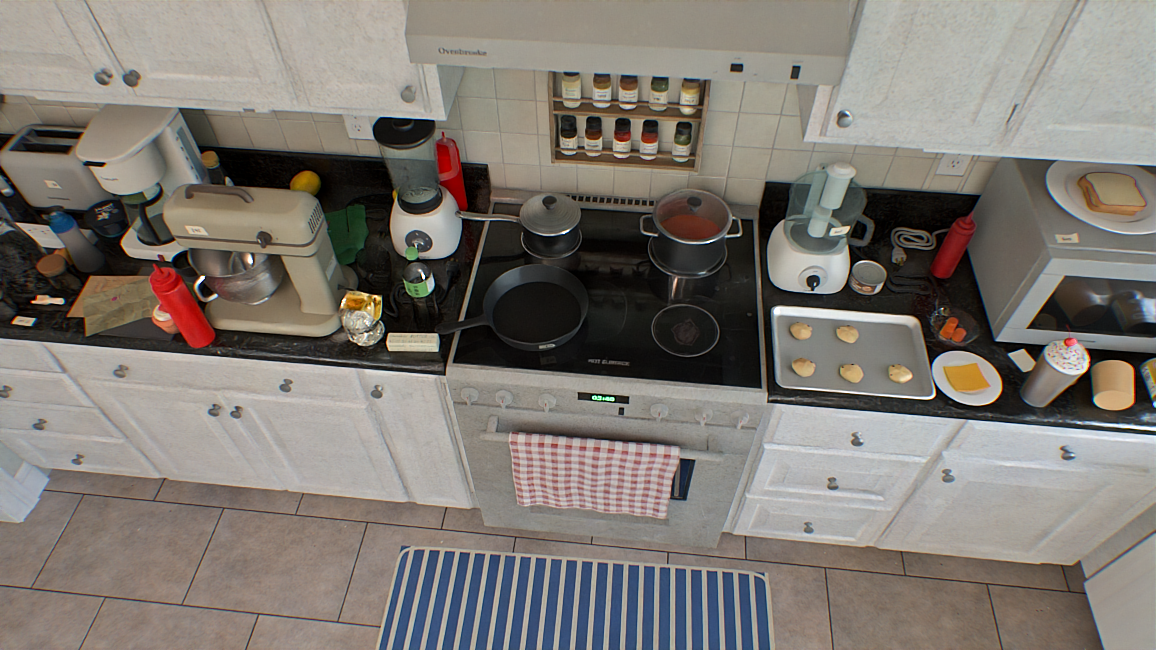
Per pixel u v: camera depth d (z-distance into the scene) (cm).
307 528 250.6
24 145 203.3
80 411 217.9
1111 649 211.1
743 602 233.6
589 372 176.5
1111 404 167.7
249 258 190.4
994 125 147.3
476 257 201.0
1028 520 207.5
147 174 184.0
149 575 241.0
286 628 230.3
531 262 199.0
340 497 257.6
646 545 246.0
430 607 233.4
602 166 205.7
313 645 227.1
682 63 129.4
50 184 203.8
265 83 157.9
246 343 183.0
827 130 152.4
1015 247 173.2
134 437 226.2
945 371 173.9
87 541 248.4
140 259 201.1
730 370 176.6
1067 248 159.6
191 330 177.1
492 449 202.8
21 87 165.6
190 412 210.4
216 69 157.0
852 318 185.8
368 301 183.7
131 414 216.1
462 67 173.1
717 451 182.5
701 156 199.5
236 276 171.6
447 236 194.8
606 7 129.2
